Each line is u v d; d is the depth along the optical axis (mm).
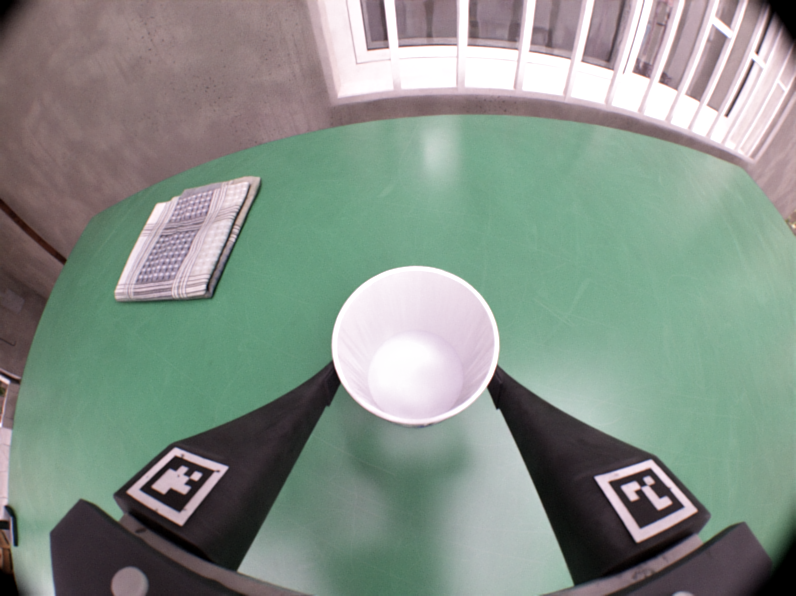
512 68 438
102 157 385
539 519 119
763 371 111
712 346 146
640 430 133
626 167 286
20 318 651
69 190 414
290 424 69
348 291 218
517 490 132
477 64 439
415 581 108
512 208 250
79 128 296
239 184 286
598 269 205
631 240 218
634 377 153
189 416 172
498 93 388
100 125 319
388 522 131
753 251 187
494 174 280
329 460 154
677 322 167
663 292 184
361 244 242
